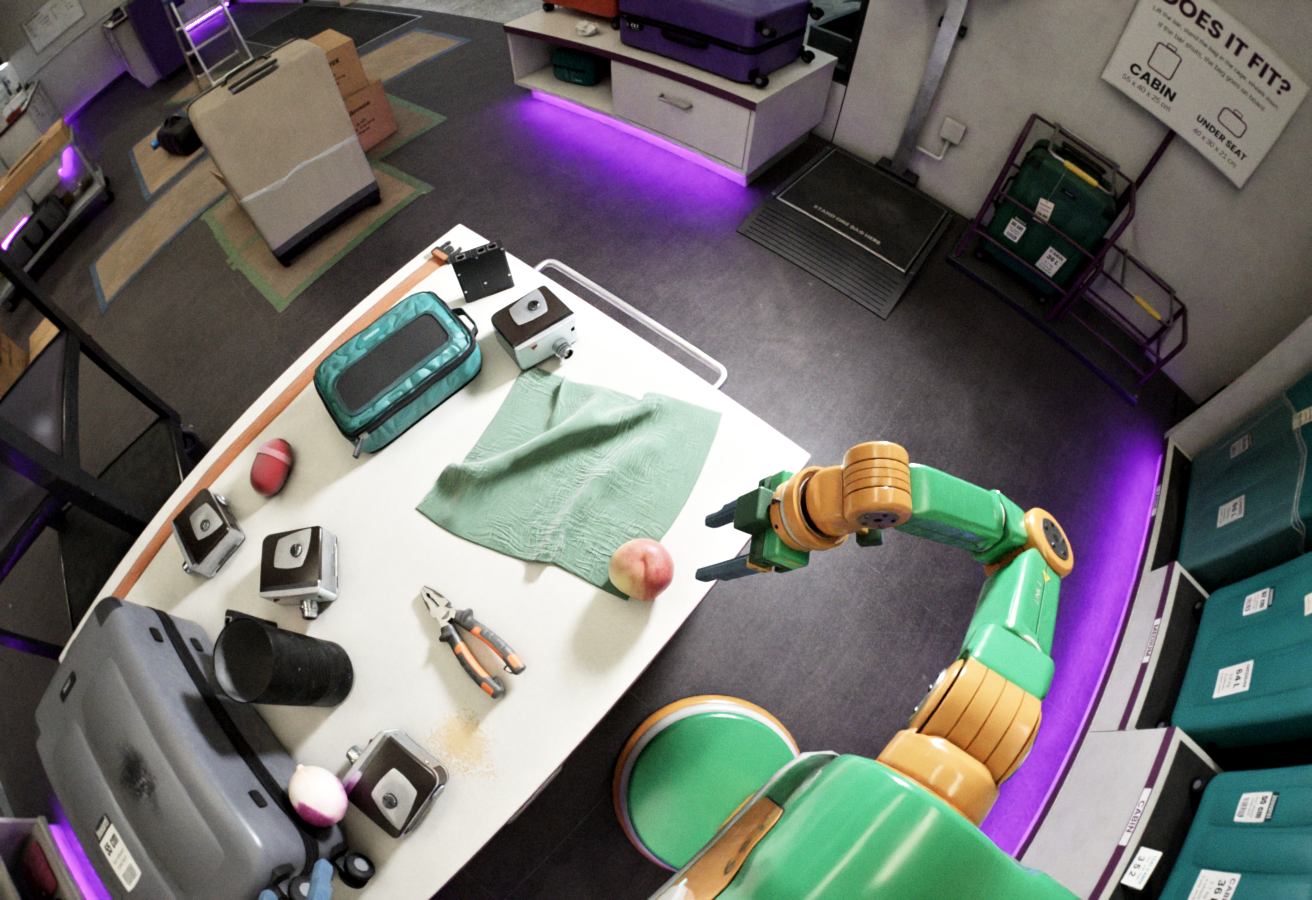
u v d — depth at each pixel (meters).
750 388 1.521
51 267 1.982
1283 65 0.500
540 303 0.867
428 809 0.592
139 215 2.060
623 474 0.793
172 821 0.367
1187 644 0.909
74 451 0.716
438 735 0.638
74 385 0.789
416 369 0.773
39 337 1.516
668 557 0.688
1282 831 0.310
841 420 1.481
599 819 1.049
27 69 2.337
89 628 0.458
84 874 0.740
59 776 0.354
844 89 1.823
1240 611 0.735
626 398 0.854
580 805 1.063
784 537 0.436
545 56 2.107
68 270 1.935
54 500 0.652
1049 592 0.359
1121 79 1.002
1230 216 1.006
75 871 0.712
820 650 1.217
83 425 1.469
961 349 1.602
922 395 1.522
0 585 1.141
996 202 1.605
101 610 0.471
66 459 0.678
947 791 0.234
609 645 0.698
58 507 0.668
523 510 0.776
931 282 1.725
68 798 0.343
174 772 0.398
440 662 0.681
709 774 0.944
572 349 0.862
